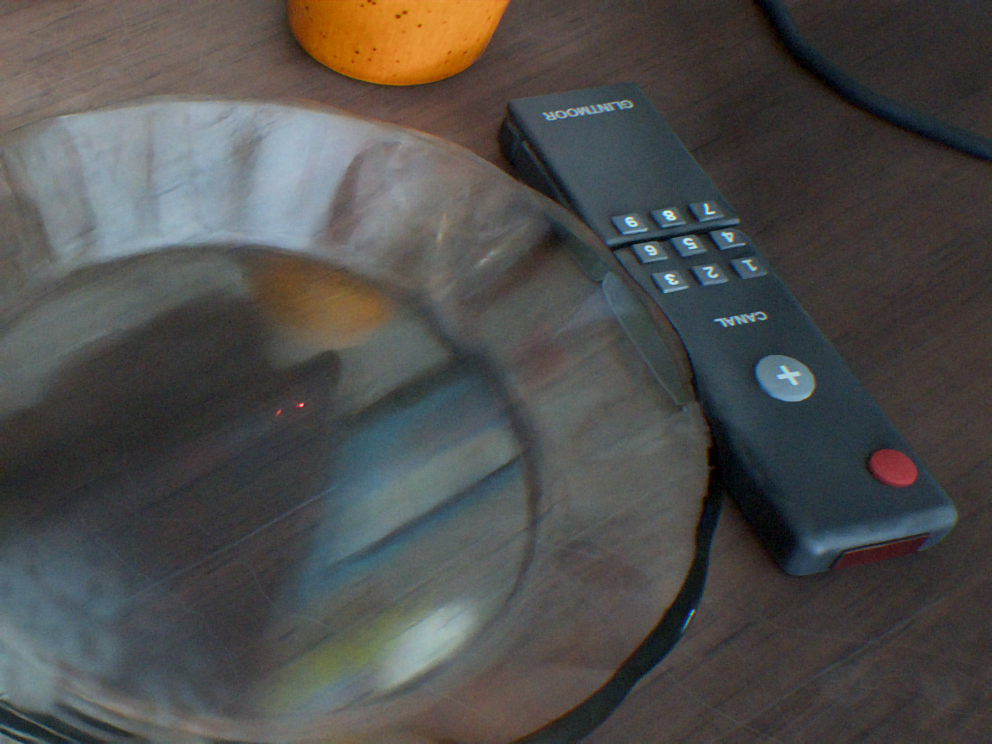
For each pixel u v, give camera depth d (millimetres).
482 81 481
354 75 475
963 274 426
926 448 385
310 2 466
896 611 353
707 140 463
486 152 458
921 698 338
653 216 413
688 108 473
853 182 451
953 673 342
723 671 342
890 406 394
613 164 429
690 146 461
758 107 473
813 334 387
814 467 359
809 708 336
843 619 351
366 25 456
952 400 395
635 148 433
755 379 376
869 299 419
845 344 408
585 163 429
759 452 362
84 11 503
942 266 428
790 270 426
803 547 348
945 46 495
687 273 401
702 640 347
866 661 344
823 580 358
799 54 485
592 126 439
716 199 420
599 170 427
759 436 365
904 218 441
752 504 363
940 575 359
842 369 379
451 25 453
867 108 470
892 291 421
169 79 480
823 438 365
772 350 383
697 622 350
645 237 411
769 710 336
